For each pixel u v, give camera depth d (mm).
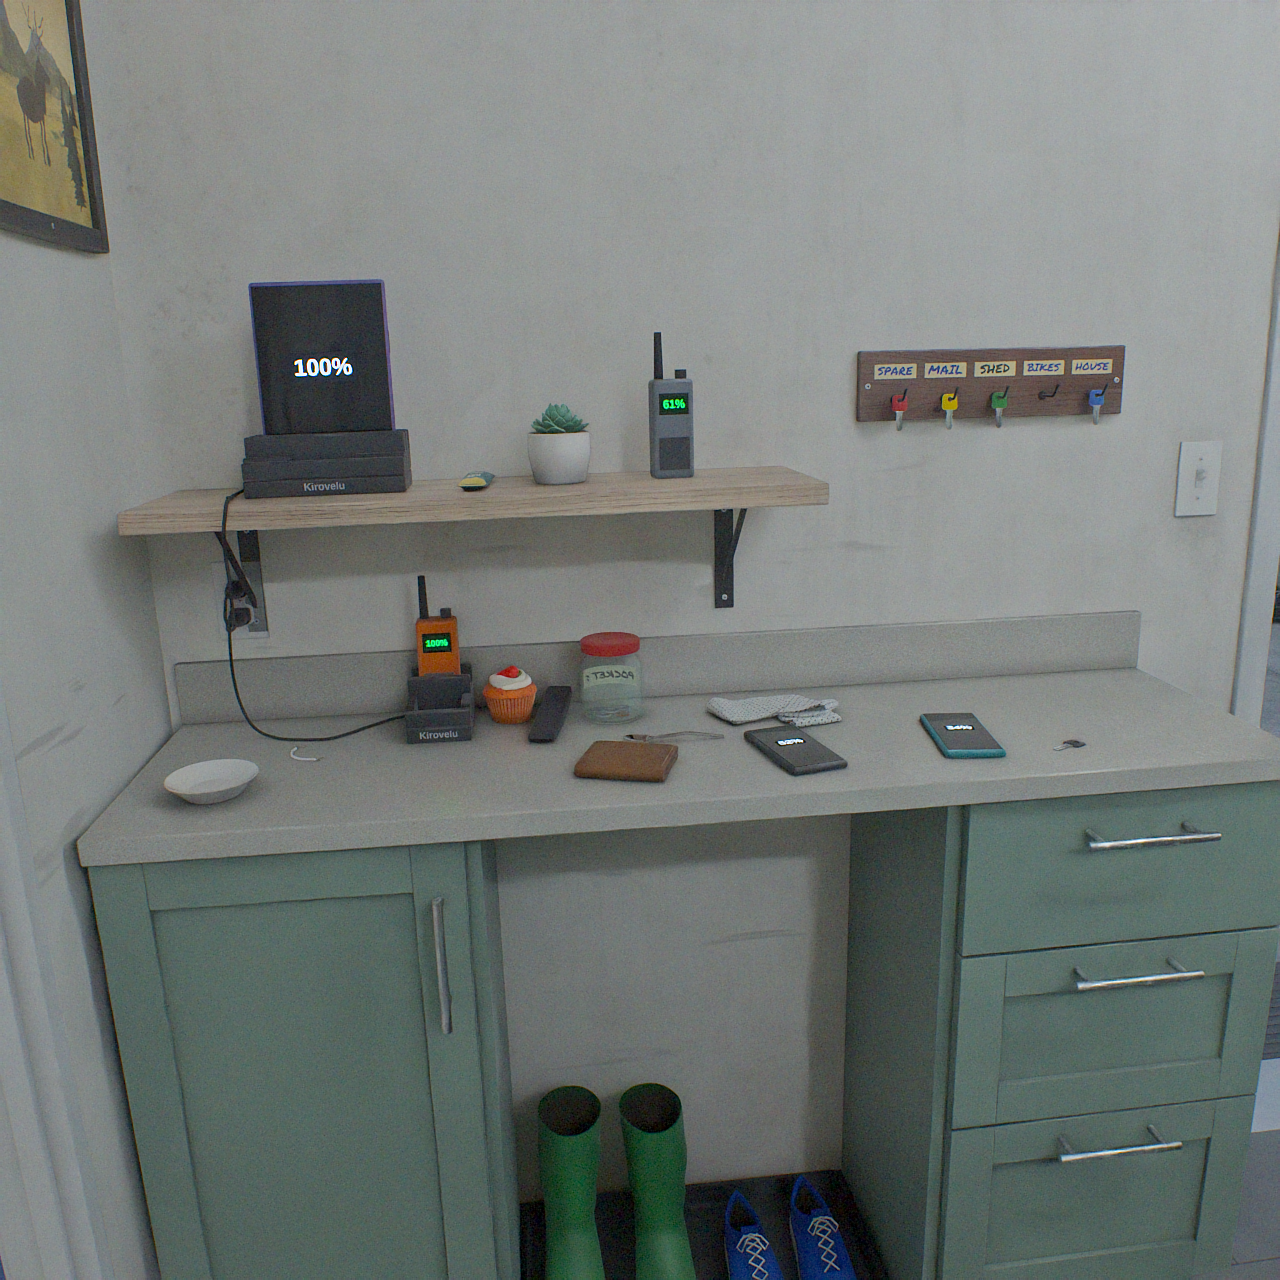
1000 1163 1427
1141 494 1641
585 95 1423
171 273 1420
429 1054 1286
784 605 1621
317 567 1532
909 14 1442
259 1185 1313
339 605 1549
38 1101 1138
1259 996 1399
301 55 1374
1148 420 1614
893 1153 1579
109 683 1337
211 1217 1317
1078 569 1659
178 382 1453
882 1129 1627
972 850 1300
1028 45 1467
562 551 1565
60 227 1200
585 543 1566
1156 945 1362
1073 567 1657
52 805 1157
